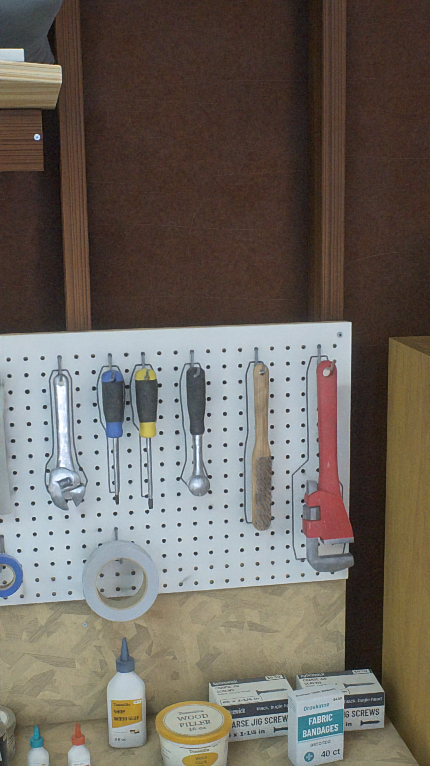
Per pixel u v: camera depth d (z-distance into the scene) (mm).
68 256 1586
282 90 1679
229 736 1638
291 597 1731
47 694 1693
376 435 1821
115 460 1567
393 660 1731
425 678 1583
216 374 1623
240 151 1687
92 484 1624
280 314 1750
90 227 1671
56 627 1673
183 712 1587
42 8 1114
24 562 1630
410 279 1776
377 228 1749
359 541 1855
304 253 1737
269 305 1744
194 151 1674
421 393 1546
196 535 1669
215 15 1639
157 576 1580
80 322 1608
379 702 1664
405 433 1624
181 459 1640
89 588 1564
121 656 1613
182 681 1728
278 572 1705
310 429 1666
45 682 1688
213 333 1609
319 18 1597
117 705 1612
